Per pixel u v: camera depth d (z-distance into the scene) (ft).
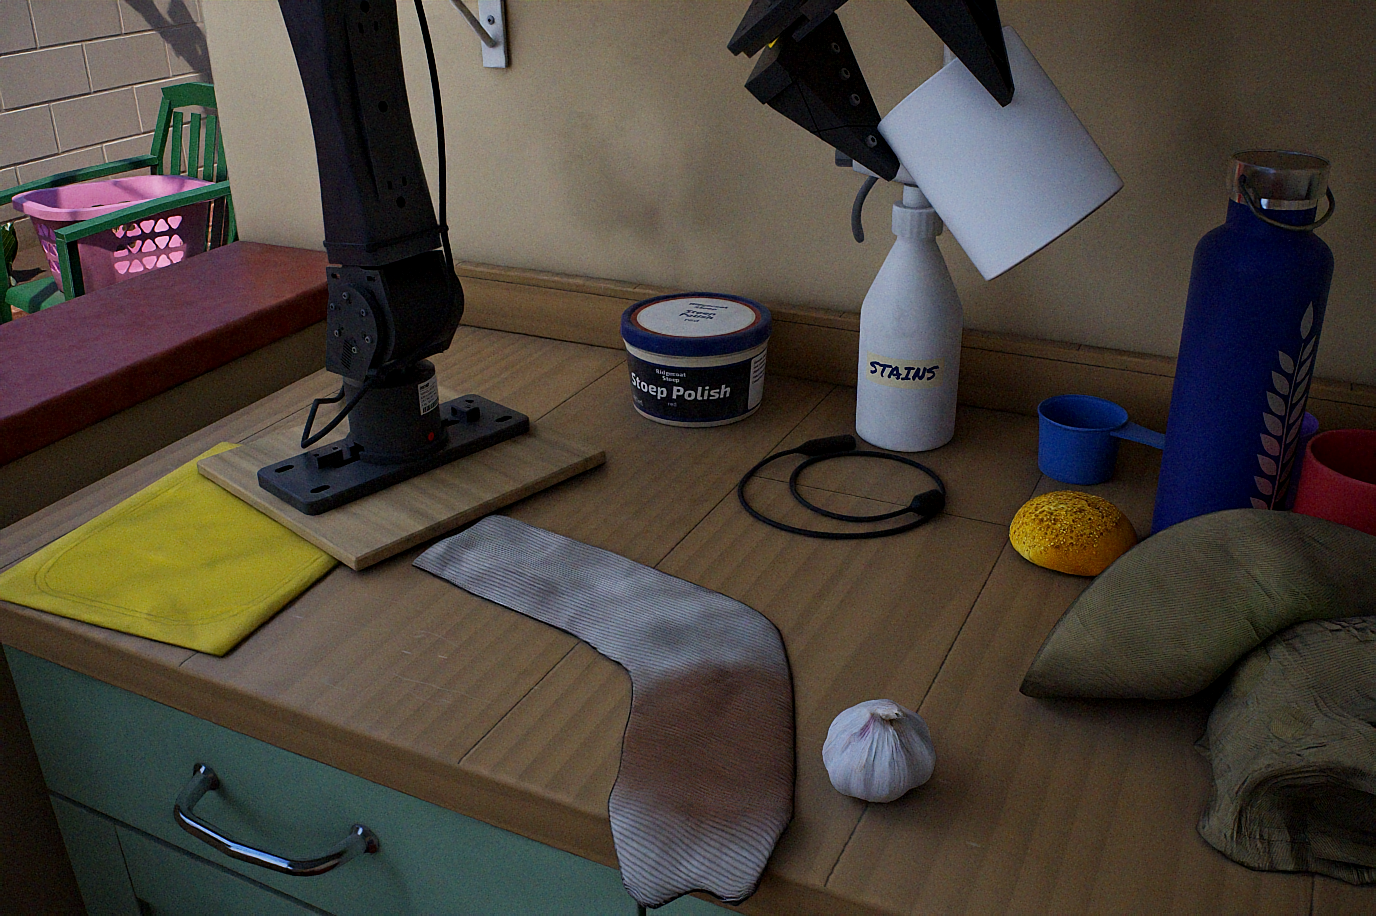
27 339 3.382
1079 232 3.002
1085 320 3.080
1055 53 2.862
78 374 3.126
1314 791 1.793
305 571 2.515
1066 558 2.423
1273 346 2.159
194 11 16.750
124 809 2.774
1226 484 2.286
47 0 14.732
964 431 3.099
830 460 2.963
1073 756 1.960
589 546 2.576
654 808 1.836
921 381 2.903
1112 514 2.463
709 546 2.598
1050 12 2.831
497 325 3.833
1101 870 1.733
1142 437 2.719
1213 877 1.713
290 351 3.753
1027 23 2.864
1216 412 2.246
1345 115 2.641
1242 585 1.892
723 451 3.020
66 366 3.181
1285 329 2.145
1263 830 1.747
